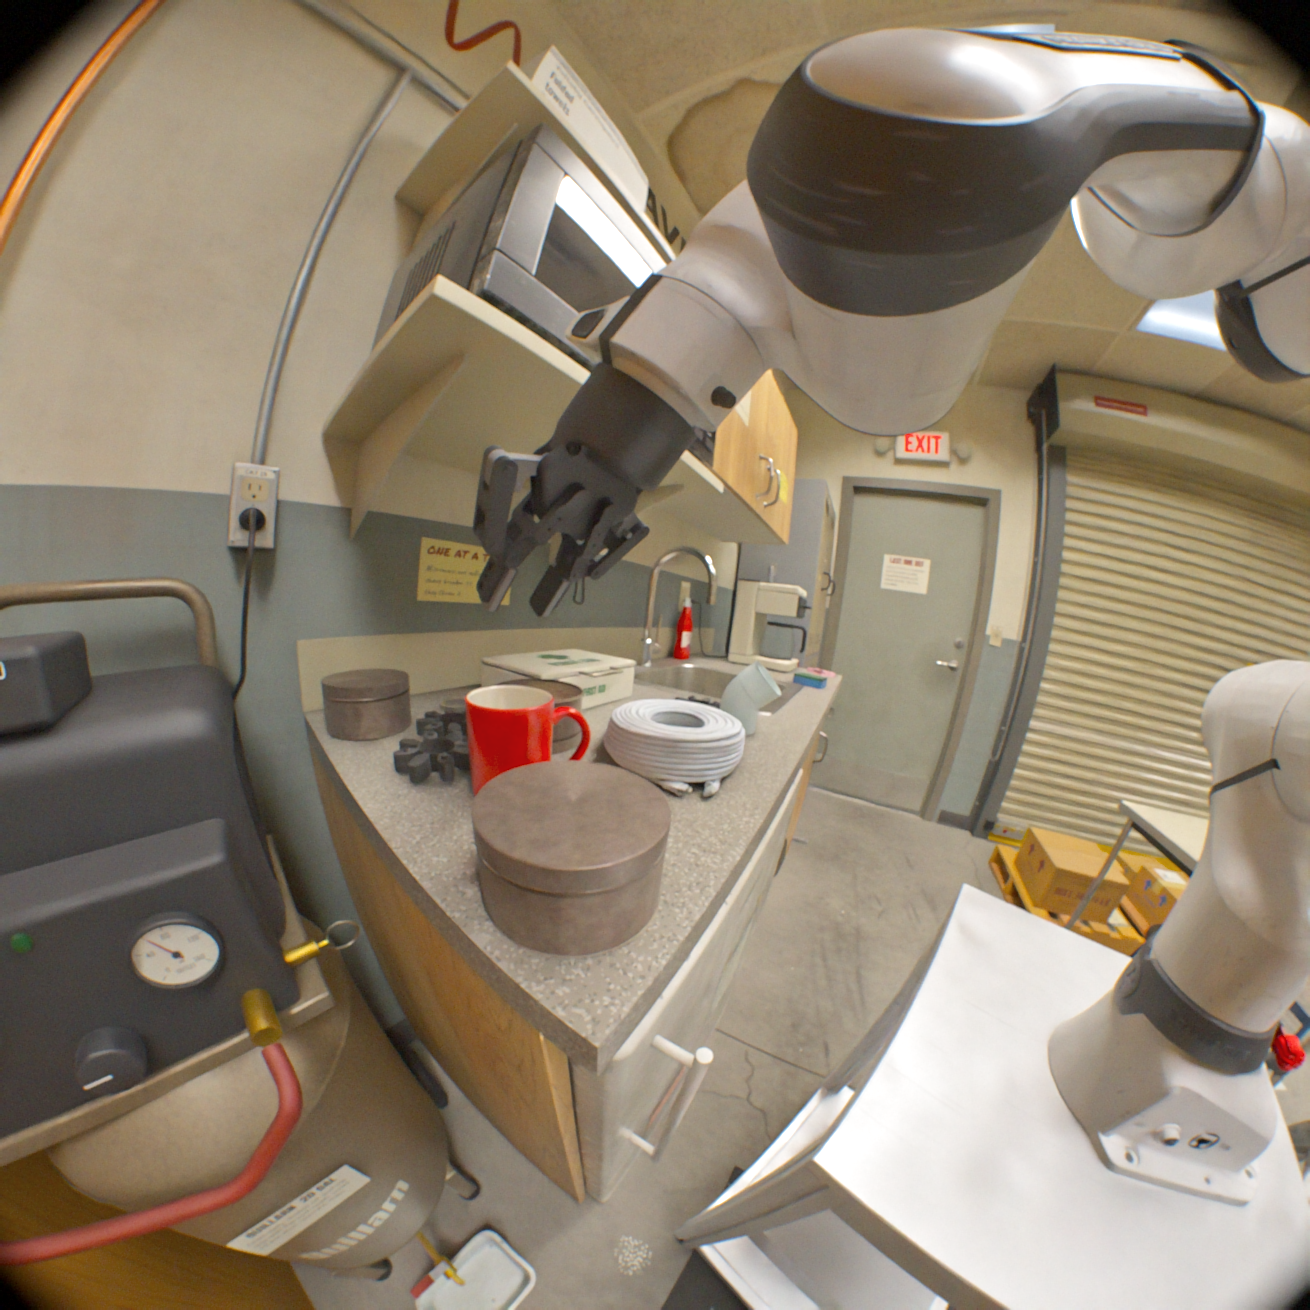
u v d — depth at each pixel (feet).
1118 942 2.325
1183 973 0.273
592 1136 0.702
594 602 3.092
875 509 6.256
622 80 1.054
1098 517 3.797
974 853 5.078
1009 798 5.243
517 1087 0.697
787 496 4.240
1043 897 3.110
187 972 0.312
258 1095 0.345
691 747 1.188
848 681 7.056
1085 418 3.118
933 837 5.669
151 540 0.672
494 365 0.841
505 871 0.507
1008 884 3.909
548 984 0.479
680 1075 1.461
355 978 1.600
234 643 1.039
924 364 0.313
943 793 6.082
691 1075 0.586
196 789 0.463
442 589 1.905
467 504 1.900
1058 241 1.428
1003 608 5.149
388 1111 0.699
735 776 1.360
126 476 0.527
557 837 0.560
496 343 0.737
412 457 1.537
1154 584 3.378
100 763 0.290
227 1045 0.339
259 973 0.446
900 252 0.167
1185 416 2.047
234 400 0.768
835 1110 1.465
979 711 5.598
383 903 0.959
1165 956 0.336
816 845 5.512
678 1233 0.880
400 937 0.940
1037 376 3.591
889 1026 1.413
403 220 0.914
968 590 5.567
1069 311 2.181
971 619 5.612
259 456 0.905
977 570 5.417
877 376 0.366
